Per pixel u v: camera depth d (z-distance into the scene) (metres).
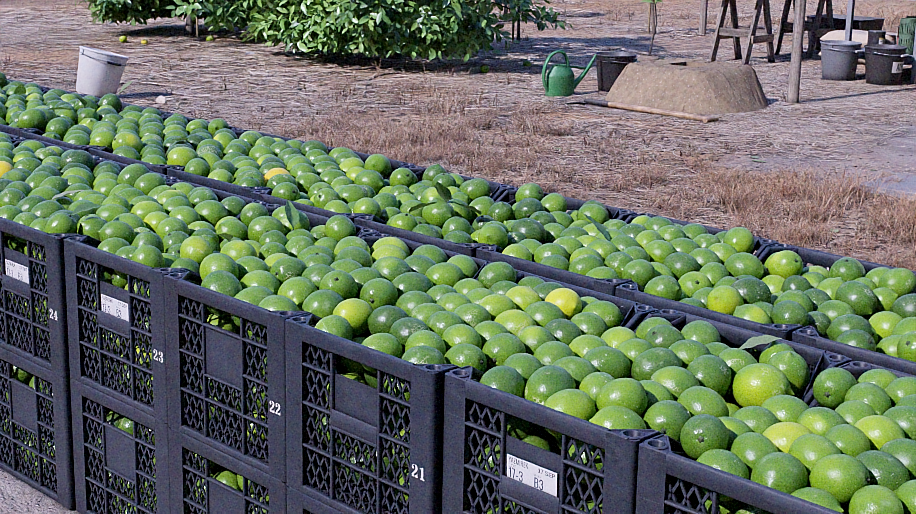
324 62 11.088
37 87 4.992
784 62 11.729
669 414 1.945
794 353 2.180
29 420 3.084
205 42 12.280
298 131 7.857
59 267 2.883
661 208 6.068
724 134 8.061
